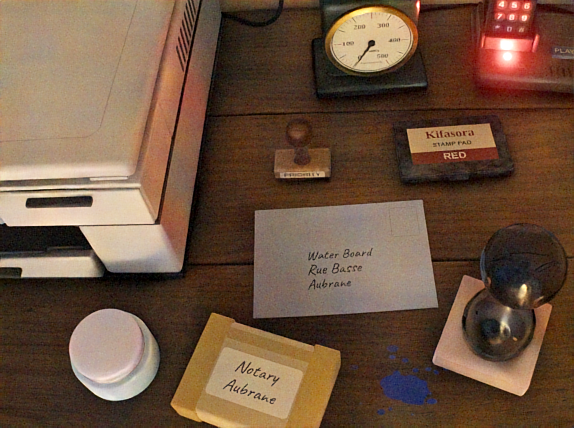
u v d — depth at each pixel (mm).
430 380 521
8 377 548
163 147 525
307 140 598
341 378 529
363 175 642
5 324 578
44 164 459
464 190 623
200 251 607
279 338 521
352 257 591
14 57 529
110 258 560
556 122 663
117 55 517
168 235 536
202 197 642
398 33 646
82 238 557
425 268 578
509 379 496
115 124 474
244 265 596
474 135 642
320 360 507
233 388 500
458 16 766
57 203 472
